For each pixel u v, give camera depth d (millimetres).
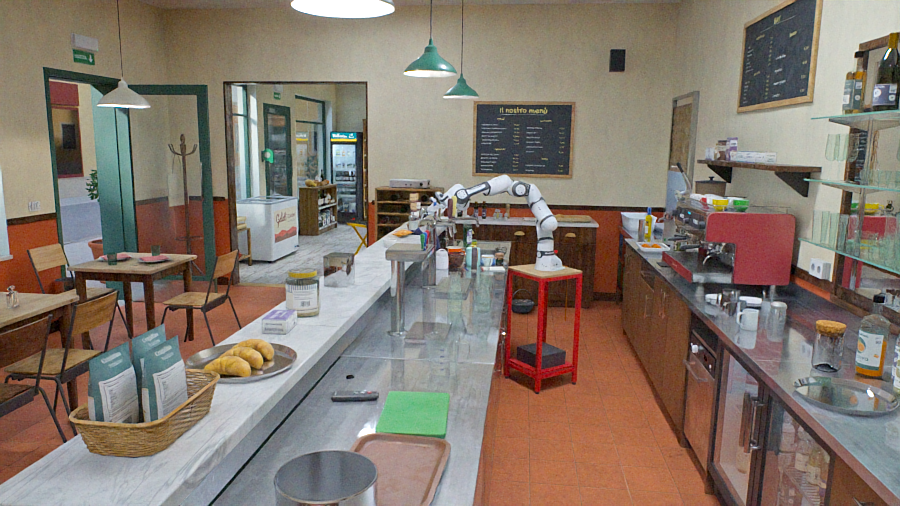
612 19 6590
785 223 3433
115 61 6368
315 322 2173
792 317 3078
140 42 6770
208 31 7133
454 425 1845
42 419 3879
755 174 4176
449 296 3416
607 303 6983
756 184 4152
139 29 6744
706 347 3228
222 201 7454
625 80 6677
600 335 5793
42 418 3892
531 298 6632
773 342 2675
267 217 8857
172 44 7209
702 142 5458
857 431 1832
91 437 1215
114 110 6452
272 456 1646
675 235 4907
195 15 7120
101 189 6627
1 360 2880
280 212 9164
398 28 6872
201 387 1478
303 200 11684
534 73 6778
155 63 7061
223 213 7478
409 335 2635
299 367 1742
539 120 6842
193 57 7204
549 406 4196
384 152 7121
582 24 6635
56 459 1212
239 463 1567
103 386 1222
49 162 5525
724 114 4873
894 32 2384
